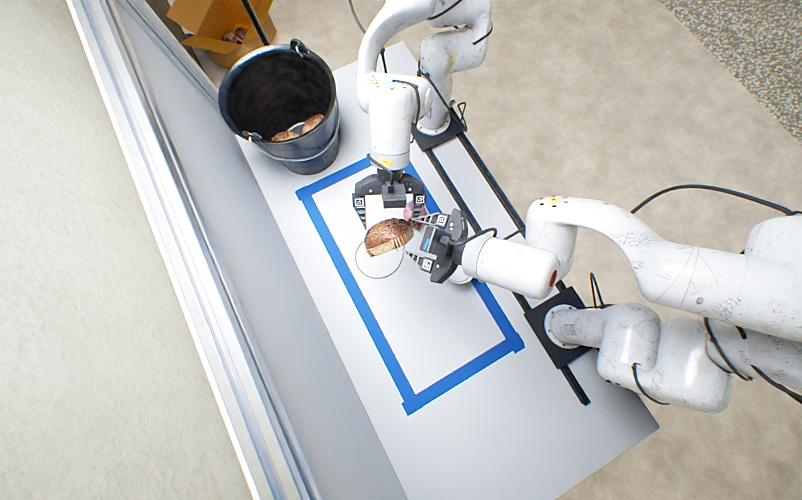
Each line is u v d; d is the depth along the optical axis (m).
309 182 1.012
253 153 1.036
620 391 0.871
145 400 0.382
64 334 0.335
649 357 0.569
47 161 0.437
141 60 0.602
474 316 0.916
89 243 0.429
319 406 0.572
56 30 0.634
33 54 0.529
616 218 0.394
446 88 0.844
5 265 0.317
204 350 0.347
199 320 0.354
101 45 0.448
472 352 0.892
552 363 0.887
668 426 1.501
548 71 1.977
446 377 0.876
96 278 0.410
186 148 0.593
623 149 1.850
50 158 0.444
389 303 0.923
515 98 1.928
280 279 0.730
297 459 0.344
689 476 1.452
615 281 1.664
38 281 0.339
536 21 2.069
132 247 0.504
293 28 2.042
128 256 0.485
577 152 1.843
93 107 0.611
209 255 0.385
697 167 1.826
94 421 0.317
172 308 0.516
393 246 0.618
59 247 0.384
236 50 1.786
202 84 0.890
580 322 0.733
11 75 0.459
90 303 0.383
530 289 0.421
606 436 0.844
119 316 0.412
